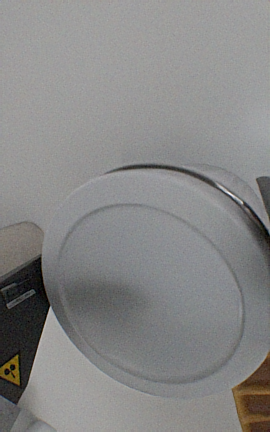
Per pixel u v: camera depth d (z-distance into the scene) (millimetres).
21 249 162
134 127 135
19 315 75
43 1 144
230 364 57
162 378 71
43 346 229
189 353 65
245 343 54
